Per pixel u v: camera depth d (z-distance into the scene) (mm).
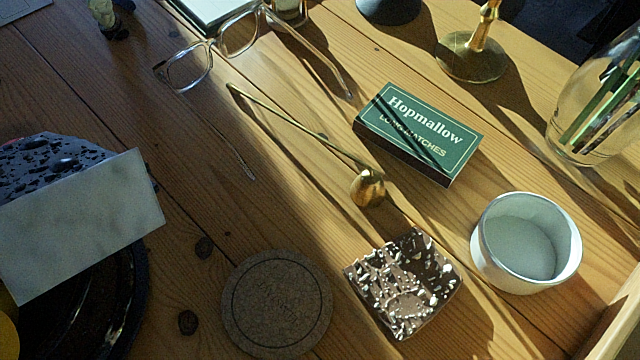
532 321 398
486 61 534
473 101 519
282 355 373
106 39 554
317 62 543
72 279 402
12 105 501
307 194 454
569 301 407
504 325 395
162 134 486
